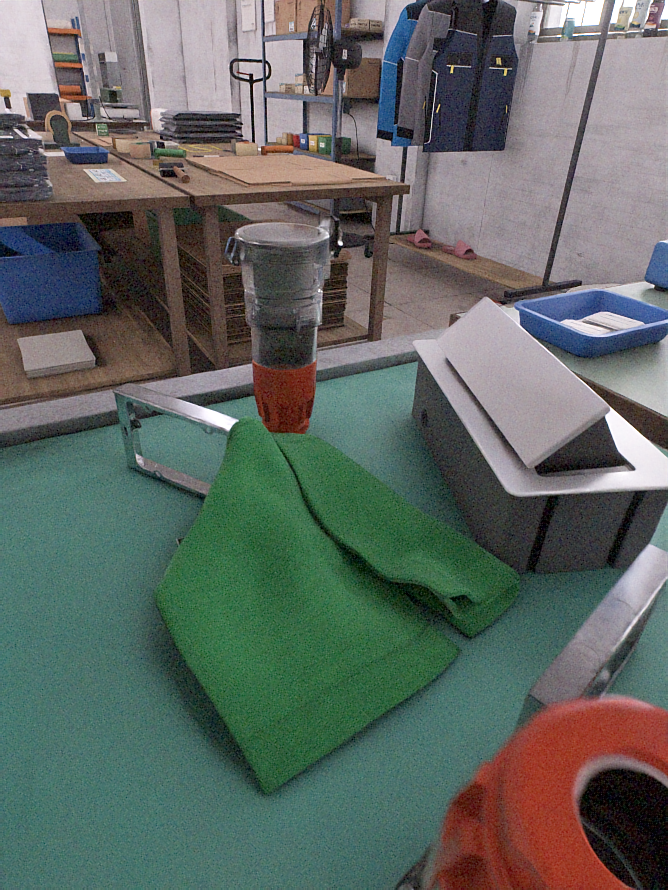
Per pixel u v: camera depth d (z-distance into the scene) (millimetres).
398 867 238
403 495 455
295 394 476
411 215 4419
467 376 447
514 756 93
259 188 1759
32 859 237
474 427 399
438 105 3086
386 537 390
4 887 228
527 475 351
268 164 2128
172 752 276
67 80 11891
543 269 3581
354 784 266
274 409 483
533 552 382
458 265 3406
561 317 807
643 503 359
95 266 2258
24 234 2546
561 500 349
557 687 230
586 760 91
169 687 305
